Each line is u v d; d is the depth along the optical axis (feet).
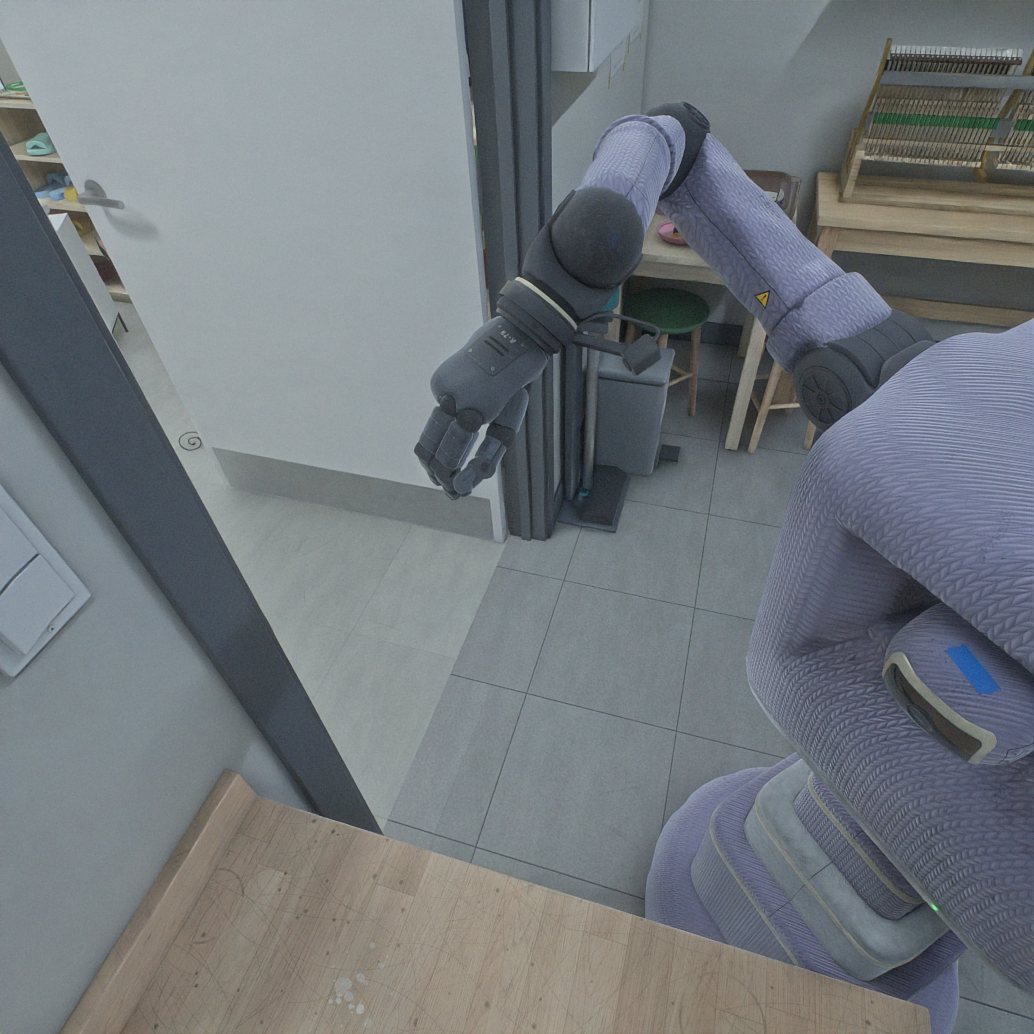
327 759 2.892
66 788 1.625
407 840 4.914
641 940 2.022
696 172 2.160
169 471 1.708
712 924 3.968
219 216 5.123
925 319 8.610
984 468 1.478
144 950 1.926
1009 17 6.420
